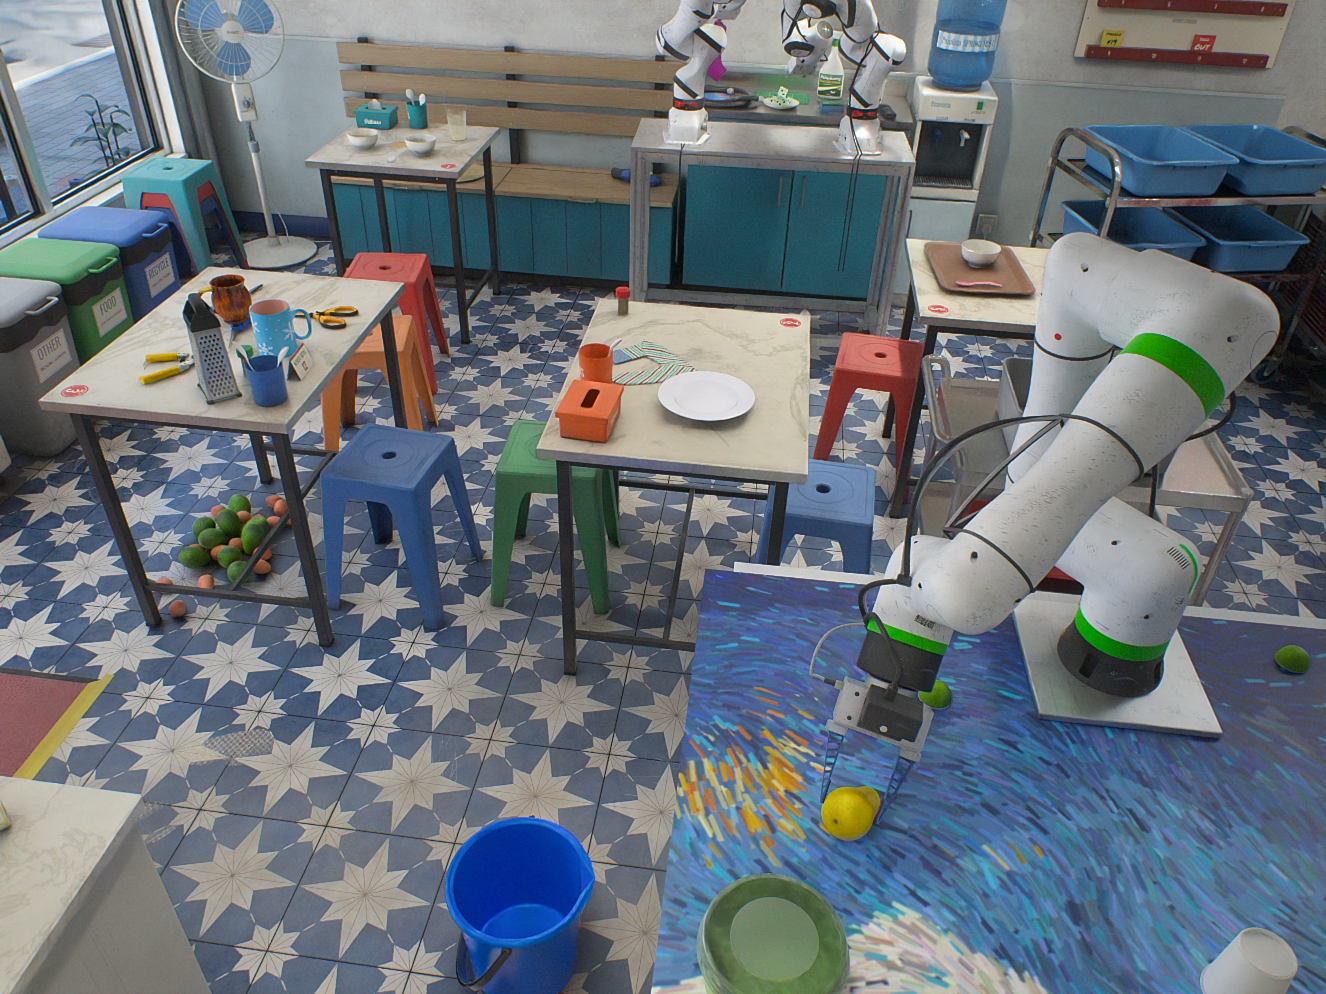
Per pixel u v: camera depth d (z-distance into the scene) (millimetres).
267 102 4760
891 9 4194
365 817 2286
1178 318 1156
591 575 2799
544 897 2094
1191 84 4211
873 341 3336
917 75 4322
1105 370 1187
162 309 2721
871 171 3632
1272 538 3256
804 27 3699
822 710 1484
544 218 4507
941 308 2874
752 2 4246
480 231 4582
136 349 2532
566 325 4370
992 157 4480
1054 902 1238
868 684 1284
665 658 2729
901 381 3149
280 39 4584
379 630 2785
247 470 3399
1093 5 4079
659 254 4535
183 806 2296
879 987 1144
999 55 4241
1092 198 4526
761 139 3774
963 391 2419
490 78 4563
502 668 2680
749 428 2308
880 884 1251
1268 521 3332
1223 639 1636
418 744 2462
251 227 5141
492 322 4373
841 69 4229
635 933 2075
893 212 4252
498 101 4618
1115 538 1436
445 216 4562
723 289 4625
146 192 4125
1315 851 1309
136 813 1244
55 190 5552
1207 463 2188
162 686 2592
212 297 2583
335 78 4653
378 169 3771
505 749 2457
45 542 3055
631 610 2882
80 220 3763
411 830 2261
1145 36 4119
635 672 2683
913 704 1196
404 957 2019
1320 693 1543
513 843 2004
